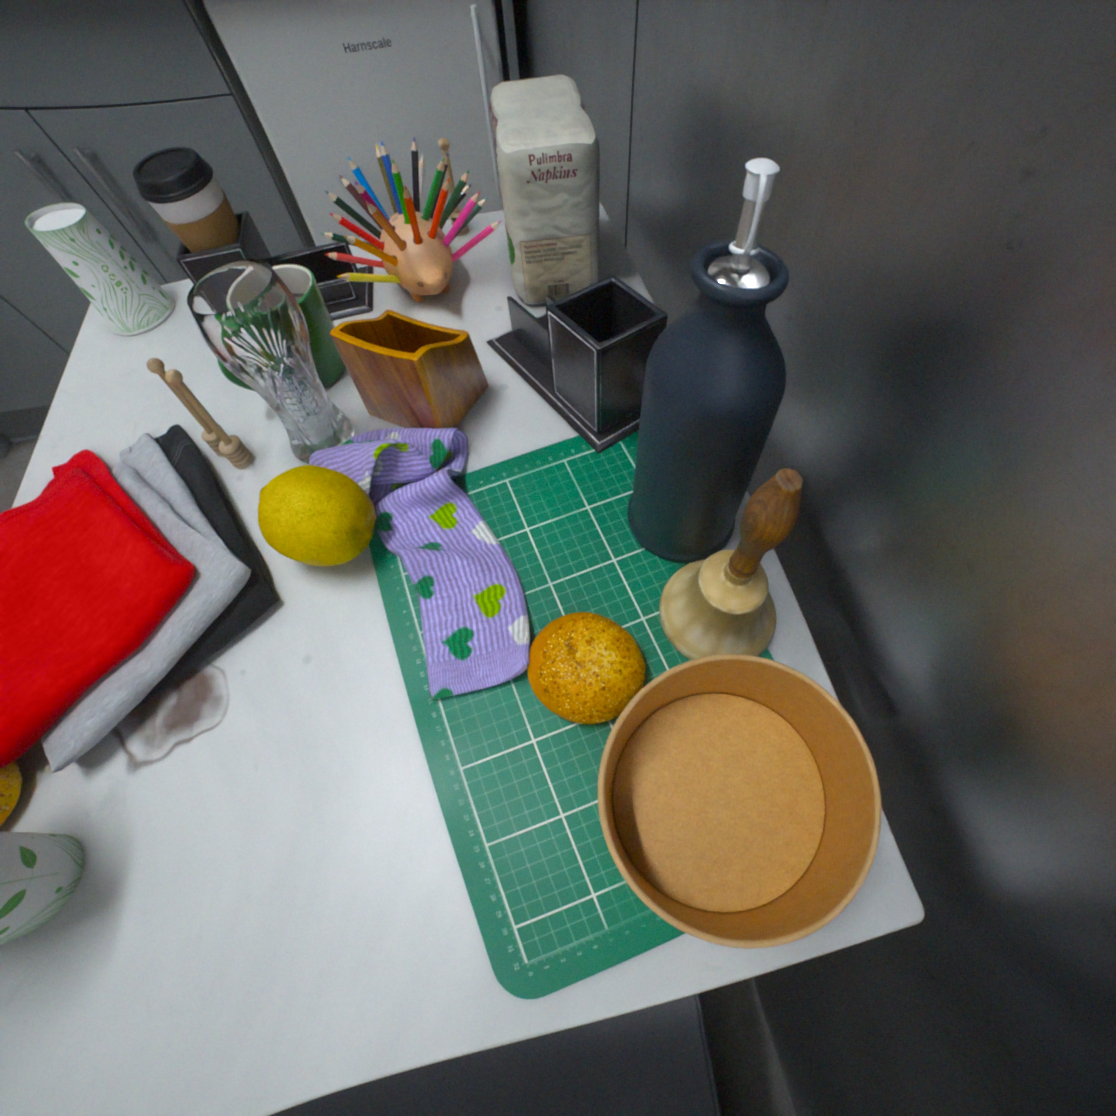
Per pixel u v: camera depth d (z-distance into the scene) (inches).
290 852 12.56
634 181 23.19
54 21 32.80
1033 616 8.57
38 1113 10.56
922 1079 15.27
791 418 15.41
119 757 13.73
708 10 13.92
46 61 33.97
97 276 20.37
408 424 18.46
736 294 8.82
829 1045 22.13
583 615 14.14
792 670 11.78
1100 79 6.30
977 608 9.80
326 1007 11.01
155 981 11.34
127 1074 10.67
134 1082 10.61
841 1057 21.08
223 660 15.02
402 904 11.99
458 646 14.74
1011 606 8.98
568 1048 18.75
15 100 35.14
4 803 12.79
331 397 19.79
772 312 14.91
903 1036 15.71
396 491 16.62
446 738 13.77
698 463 11.95
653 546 15.83
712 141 15.49
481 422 18.81
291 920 11.84
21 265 42.69
